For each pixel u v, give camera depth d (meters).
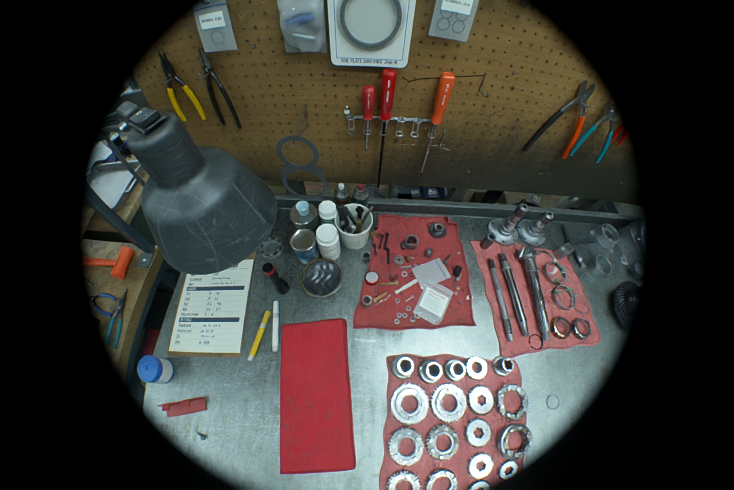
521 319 0.672
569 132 0.594
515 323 0.687
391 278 0.756
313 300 0.717
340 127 0.635
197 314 0.678
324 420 0.557
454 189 0.835
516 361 0.632
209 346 0.634
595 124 0.532
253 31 0.440
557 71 0.466
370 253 0.801
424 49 0.465
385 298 0.717
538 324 0.676
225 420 0.545
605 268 0.769
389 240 0.827
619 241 0.829
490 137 0.635
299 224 0.716
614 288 0.741
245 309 0.694
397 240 0.828
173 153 0.216
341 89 0.548
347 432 0.544
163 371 0.552
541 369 0.619
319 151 0.705
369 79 0.526
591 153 0.641
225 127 0.638
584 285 0.749
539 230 0.806
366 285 0.741
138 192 0.933
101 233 0.878
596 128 0.568
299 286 0.738
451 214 0.885
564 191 0.788
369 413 0.570
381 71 0.510
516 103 0.546
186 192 0.244
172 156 0.217
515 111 0.564
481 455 0.505
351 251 0.803
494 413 0.565
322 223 0.770
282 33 0.446
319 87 0.545
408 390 0.581
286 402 0.575
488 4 0.380
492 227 0.852
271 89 0.549
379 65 0.481
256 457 0.506
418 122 0.579
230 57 0.482
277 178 0.805
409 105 0.575
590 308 0.705
